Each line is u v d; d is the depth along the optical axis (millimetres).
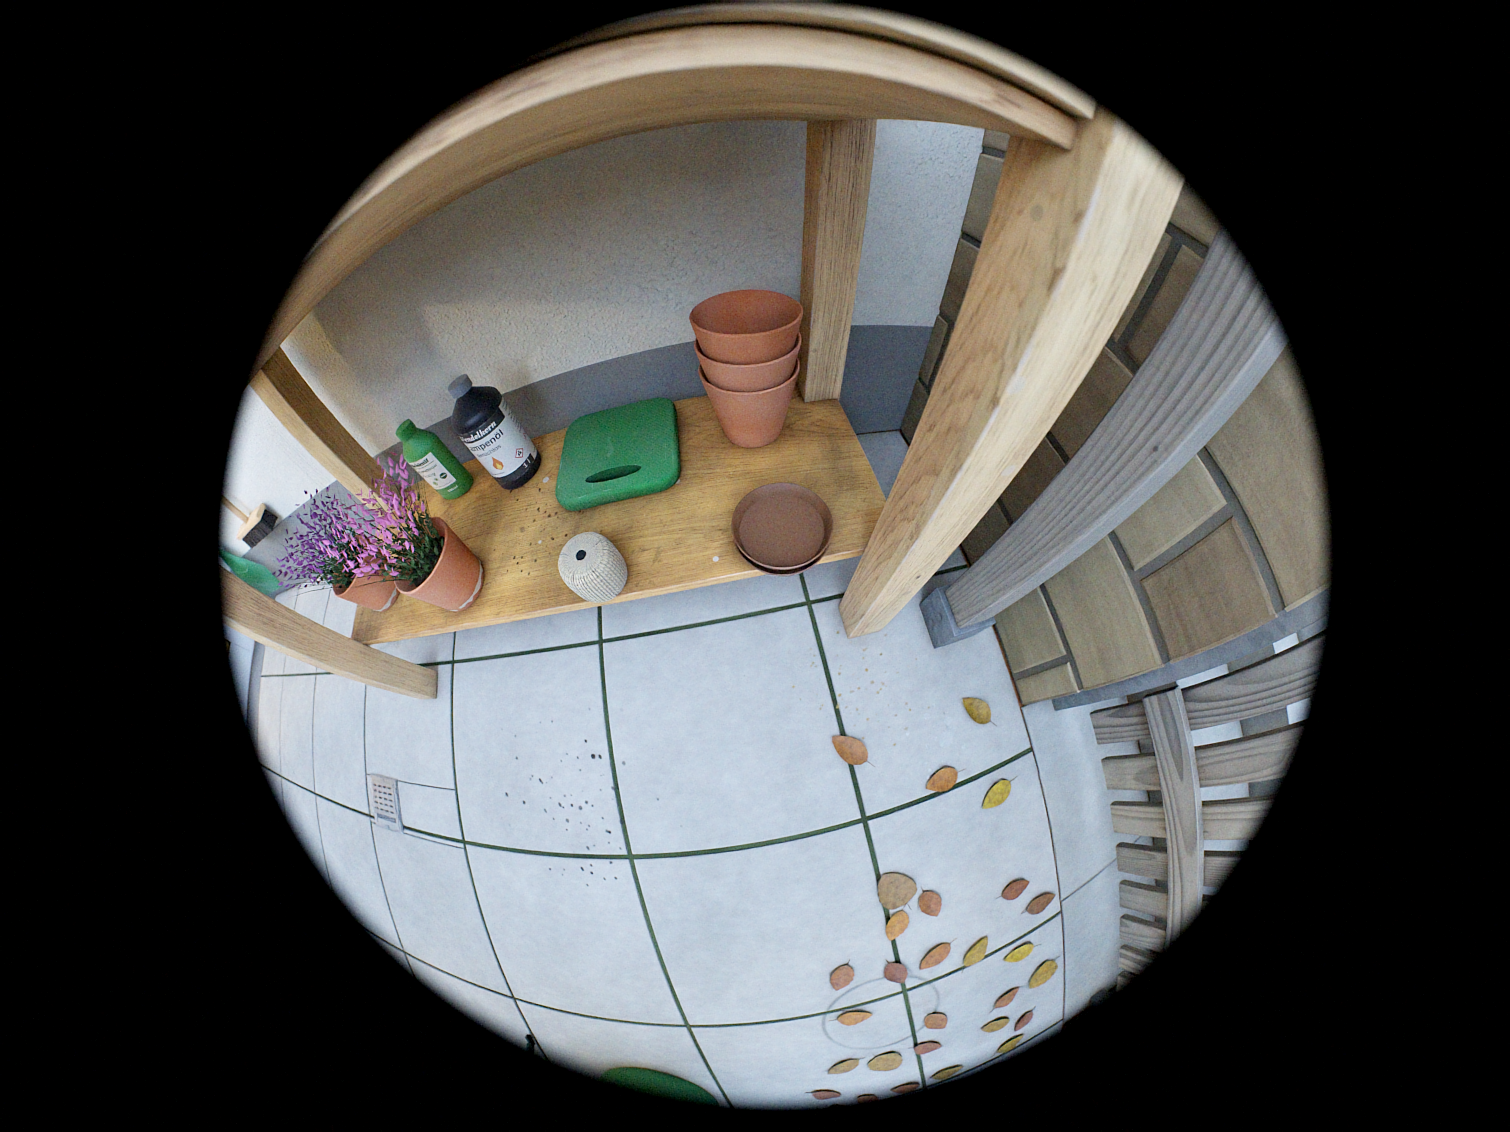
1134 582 316
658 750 544
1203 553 211
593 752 535
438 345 388
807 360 528
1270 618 125
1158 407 165
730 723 569
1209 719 231
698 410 594
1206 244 89
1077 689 424
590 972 319
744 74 51
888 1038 248
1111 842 400
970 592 501
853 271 397
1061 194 75
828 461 539
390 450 499
